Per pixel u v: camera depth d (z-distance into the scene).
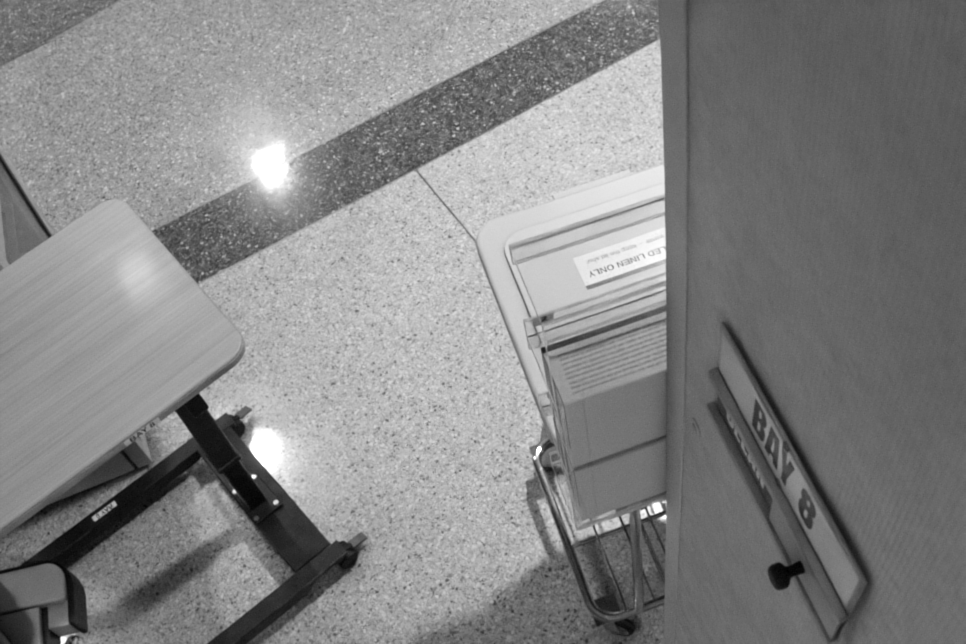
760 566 0.741
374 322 2.707
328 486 2.349
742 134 0.535
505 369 2.532
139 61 3.780
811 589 0.589
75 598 1.603
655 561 1.995
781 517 0.616
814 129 0.444
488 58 3.468
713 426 0.770
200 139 3.385
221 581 2.190
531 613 2.040
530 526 2.197
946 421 0.386
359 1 3.840
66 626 1.567
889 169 0.384
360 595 2.126
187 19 3.939
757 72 0.490
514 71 3.397
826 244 0.465
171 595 2.175
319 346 2.673
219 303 2.835
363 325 2.705
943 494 0.402
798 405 0.562
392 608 2.093
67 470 1.486
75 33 4.001
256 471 2.323
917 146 0.358
